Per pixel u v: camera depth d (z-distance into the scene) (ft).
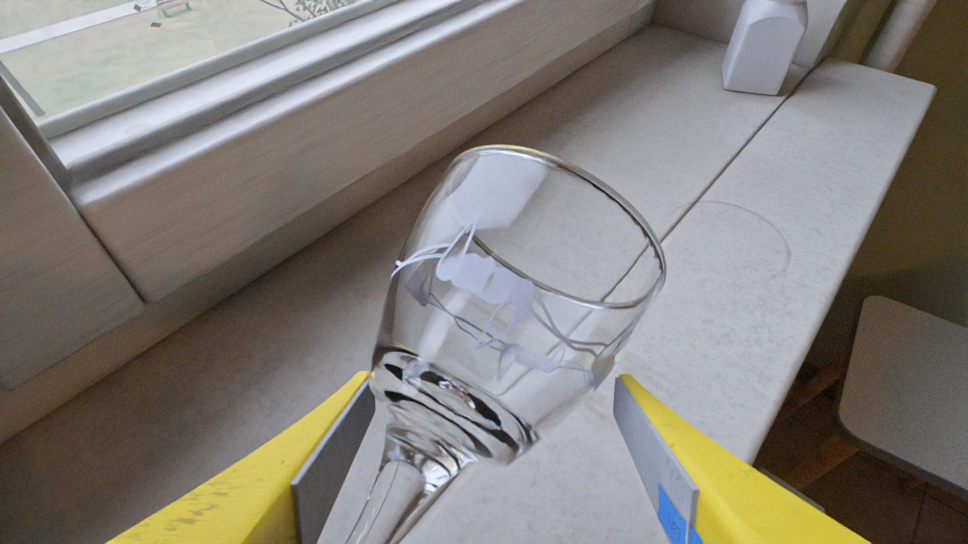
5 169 0.553
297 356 0.884
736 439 0.788
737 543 0.251
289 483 0.302
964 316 3.326
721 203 1.166
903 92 1.511
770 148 1.314
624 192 1.190
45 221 0.605
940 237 3.160
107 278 0.693
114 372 0.861
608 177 1.228
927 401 2.616
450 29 0.988
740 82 1.480
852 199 1.178
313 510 0.328
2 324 0.622
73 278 0.660
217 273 0.921
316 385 0.847
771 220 1.128
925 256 3.273
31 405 0.777
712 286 0.997
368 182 1.109
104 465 0.755
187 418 0.806
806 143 1.330
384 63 0.895
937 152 2.930
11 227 0.582
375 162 0.983
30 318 0.643
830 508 3.699
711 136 1.349
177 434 0.788
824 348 4.117
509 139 1.334
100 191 0.652
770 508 0.272
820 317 0.952
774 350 0.898
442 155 1.265
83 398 0.828
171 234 0.734
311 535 0.325
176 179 0.702
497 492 0.733
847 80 1.558
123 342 0.844
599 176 1.230
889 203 3.233
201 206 0.749
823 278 1.013
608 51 1.681
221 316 0.941
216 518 0.262
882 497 3.753
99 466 0.754
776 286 0.998
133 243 0.698
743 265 1.036
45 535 0.691
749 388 0.848
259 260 0.981
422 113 1.019
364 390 0.457
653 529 0.701
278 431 0.792
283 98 0.810
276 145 0.797
